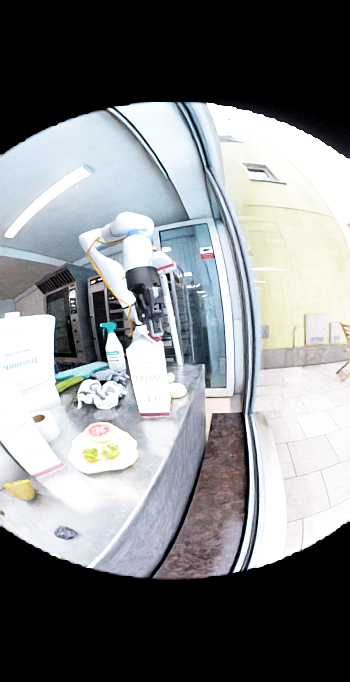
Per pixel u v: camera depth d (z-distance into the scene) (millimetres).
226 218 761
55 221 1248
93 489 134
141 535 80
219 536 153
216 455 658
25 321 273
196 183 903
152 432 298
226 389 1882
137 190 1089
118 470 185
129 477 171
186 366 750
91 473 169
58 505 78
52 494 96
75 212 1223
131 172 766
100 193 1007
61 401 435
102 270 564
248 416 904
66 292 1854
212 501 358
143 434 291
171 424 324
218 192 688
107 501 114
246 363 971
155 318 326
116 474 175
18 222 851
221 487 432
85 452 215
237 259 828
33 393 335
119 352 746
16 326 253
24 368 298
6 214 614
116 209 1403
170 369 728
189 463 403
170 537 160
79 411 381
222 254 1709
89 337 2046
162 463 208
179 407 397
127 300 675
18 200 533
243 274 796
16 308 3951
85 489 130
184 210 1605
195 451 504
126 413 380
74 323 1893
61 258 2434
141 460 214
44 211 953
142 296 338
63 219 1276
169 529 173
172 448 254
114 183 892
